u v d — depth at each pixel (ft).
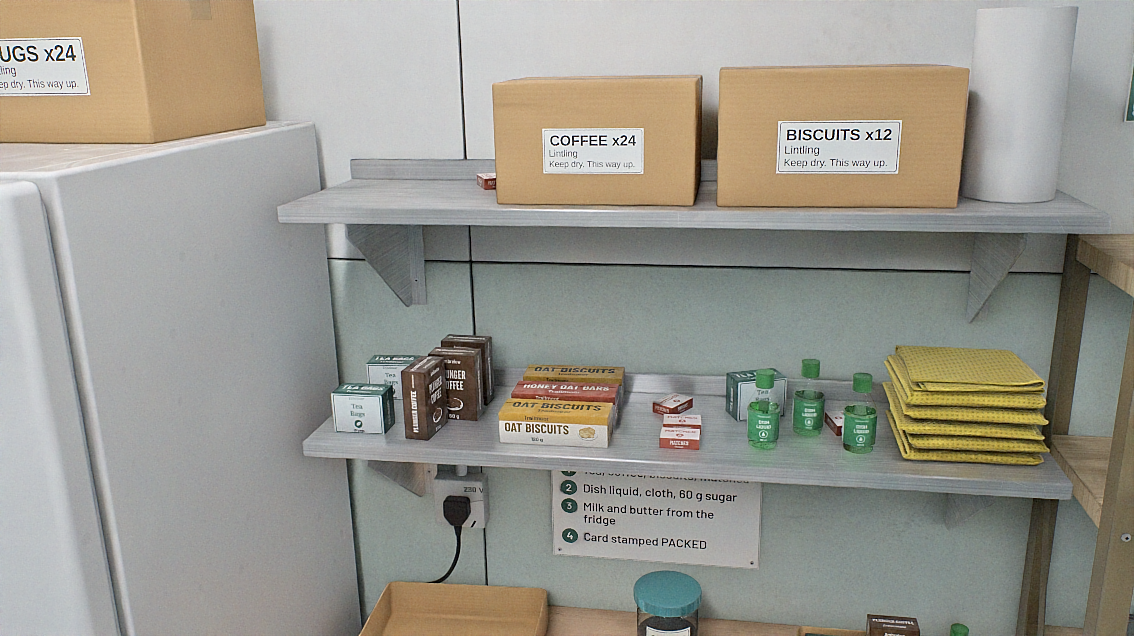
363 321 5.046
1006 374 4.002
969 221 3.559
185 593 3.663
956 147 3.594
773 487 4.917
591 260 4.740
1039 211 3.566
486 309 4.909
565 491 5.100
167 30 3.738
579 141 3.820
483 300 4.897
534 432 4.228
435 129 4.686
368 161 4.743
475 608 5.192
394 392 4.788
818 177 3.702
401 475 4.868
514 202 3.938
